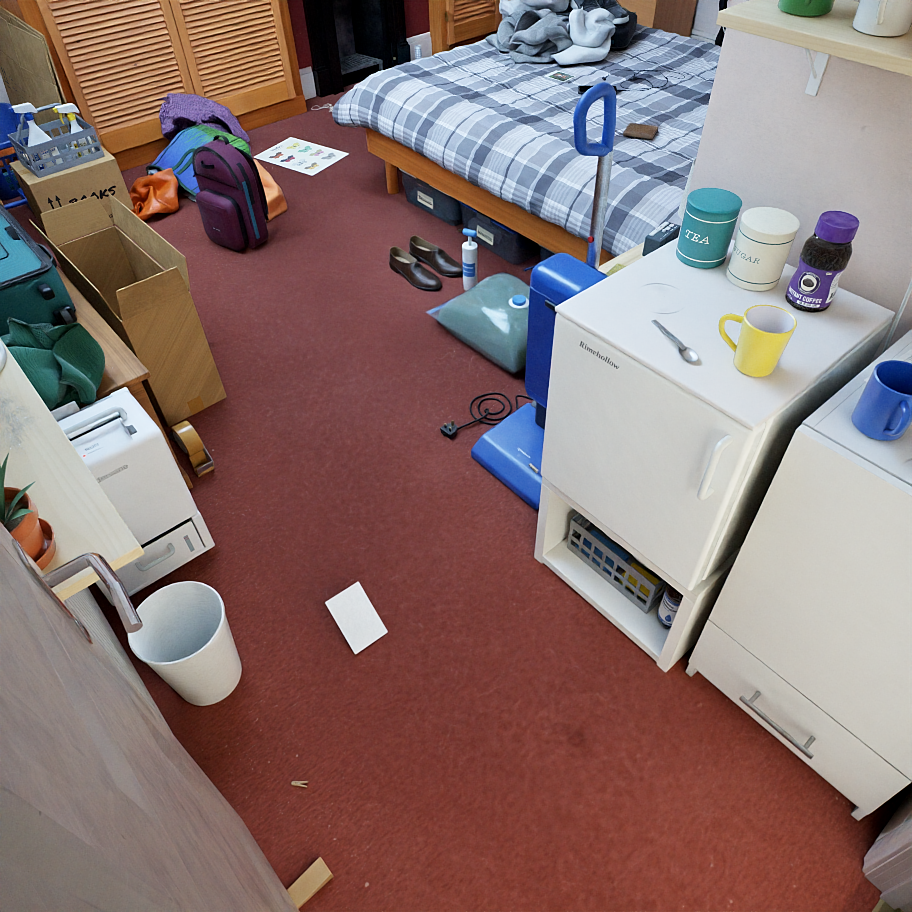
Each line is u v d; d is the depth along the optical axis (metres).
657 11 4.262
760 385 1.165
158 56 3.499
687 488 1.296
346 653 1.787
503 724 1.655
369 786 1.566
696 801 1.532
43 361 1.689
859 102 1.213
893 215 1.260
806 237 1.404
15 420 1.144
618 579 1.868
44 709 0.450
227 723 1.669
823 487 1.112
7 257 1.905
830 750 1.421
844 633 1.233
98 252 2.445
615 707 1.678
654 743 1.618
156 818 0.513
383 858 1.468
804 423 1.104
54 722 0.453
